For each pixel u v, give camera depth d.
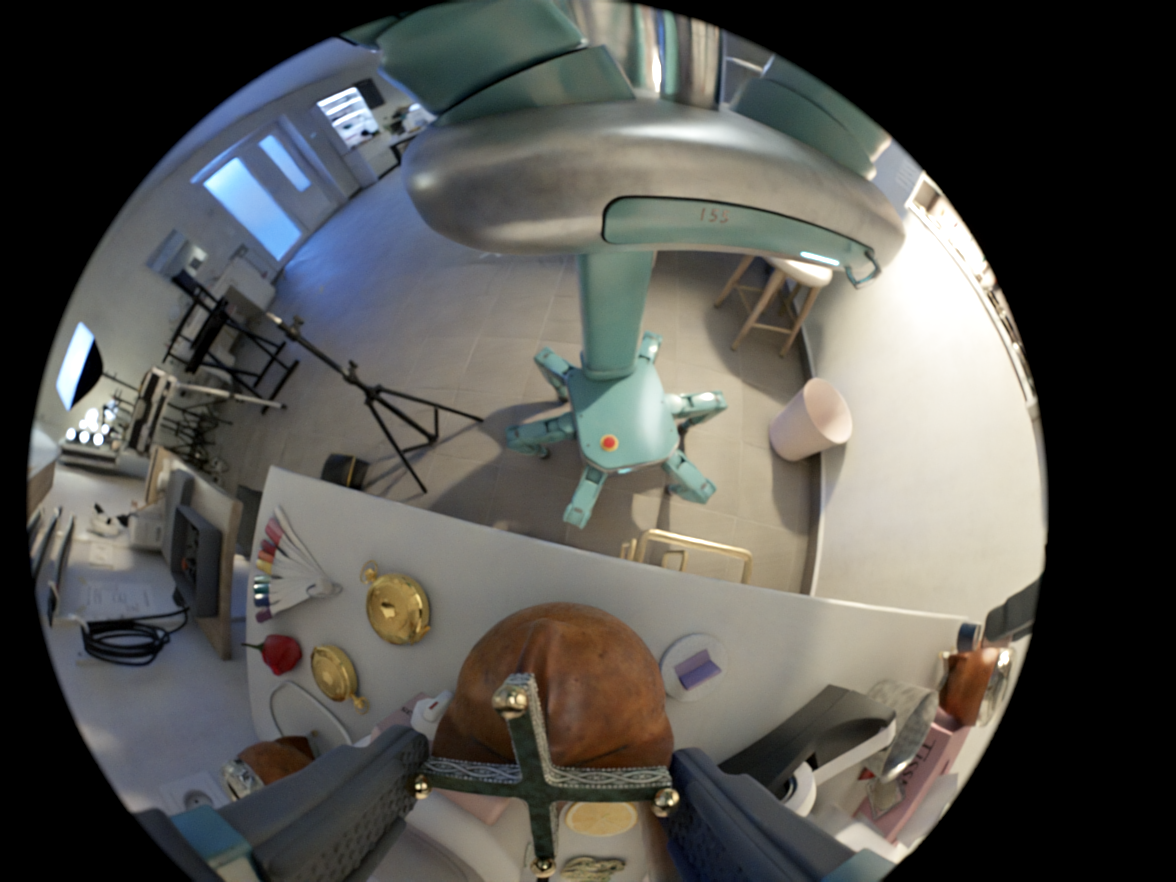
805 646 0.129
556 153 0.075
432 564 0.181
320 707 0.175
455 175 0.088
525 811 0.118
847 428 0.634
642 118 0.056
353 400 1.321
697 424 0.907
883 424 0.478
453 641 0.171
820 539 0.775
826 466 0.793
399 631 0.163
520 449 0.907
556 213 0.111
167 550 0.348
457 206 0.110
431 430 1.191
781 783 0.081
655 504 0.988
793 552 0.858
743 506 0.927
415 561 0.184
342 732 0.164
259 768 0.092
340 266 1.727
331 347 1.464
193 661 0.223
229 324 0.921
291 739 0.145
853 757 0.061
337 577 0.193
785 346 0.908
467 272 1.354
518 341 1.195
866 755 0.055
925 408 0.289
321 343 1.504
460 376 1.214
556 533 1.032
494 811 0.092
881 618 0.114
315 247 2.071
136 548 0.298
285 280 2.041
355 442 1.267
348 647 0.183
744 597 0.145
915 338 0.265
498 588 0.171
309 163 1.398
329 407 1.355
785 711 0.123
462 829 0.083
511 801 0.116
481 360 1.210
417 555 0.184
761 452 0.941
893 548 0.414
